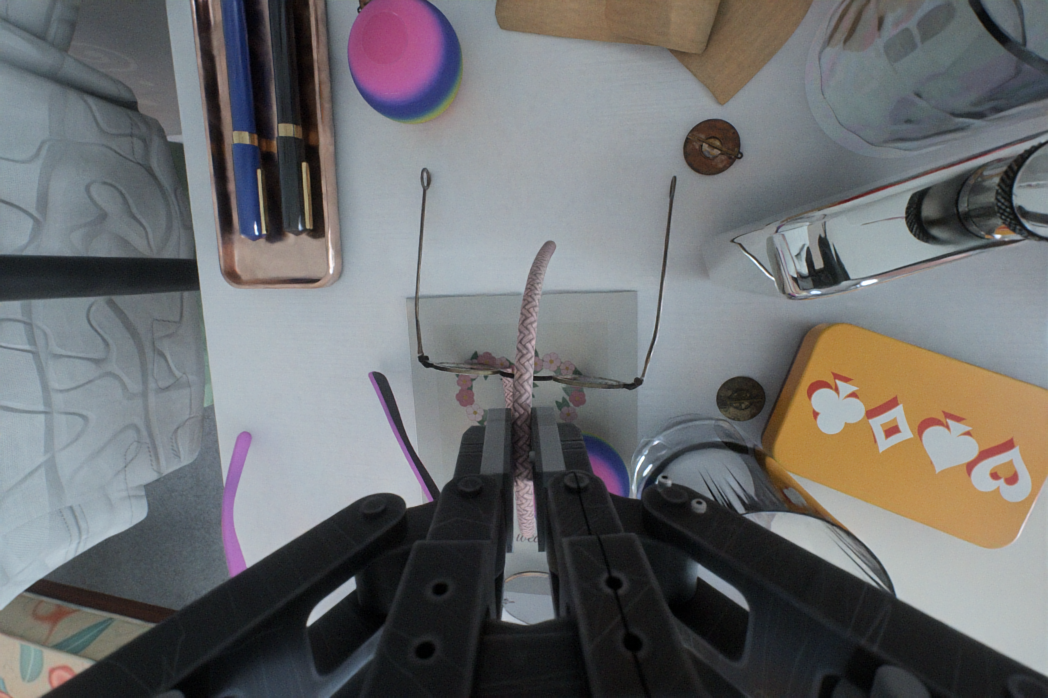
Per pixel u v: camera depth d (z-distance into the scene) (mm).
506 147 225
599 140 217
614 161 217
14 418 317
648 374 230
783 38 195
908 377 187
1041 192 86
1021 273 194
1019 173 87
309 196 236
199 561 1283
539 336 235
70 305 360
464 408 248
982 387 183
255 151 237
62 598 912
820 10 192
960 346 203
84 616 836
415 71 188
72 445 355
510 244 232
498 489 92
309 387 267
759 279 139
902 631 59
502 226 231
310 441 272
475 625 56
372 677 50
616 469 205
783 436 196
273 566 74
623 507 93
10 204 324
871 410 190
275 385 271
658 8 186
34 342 333
